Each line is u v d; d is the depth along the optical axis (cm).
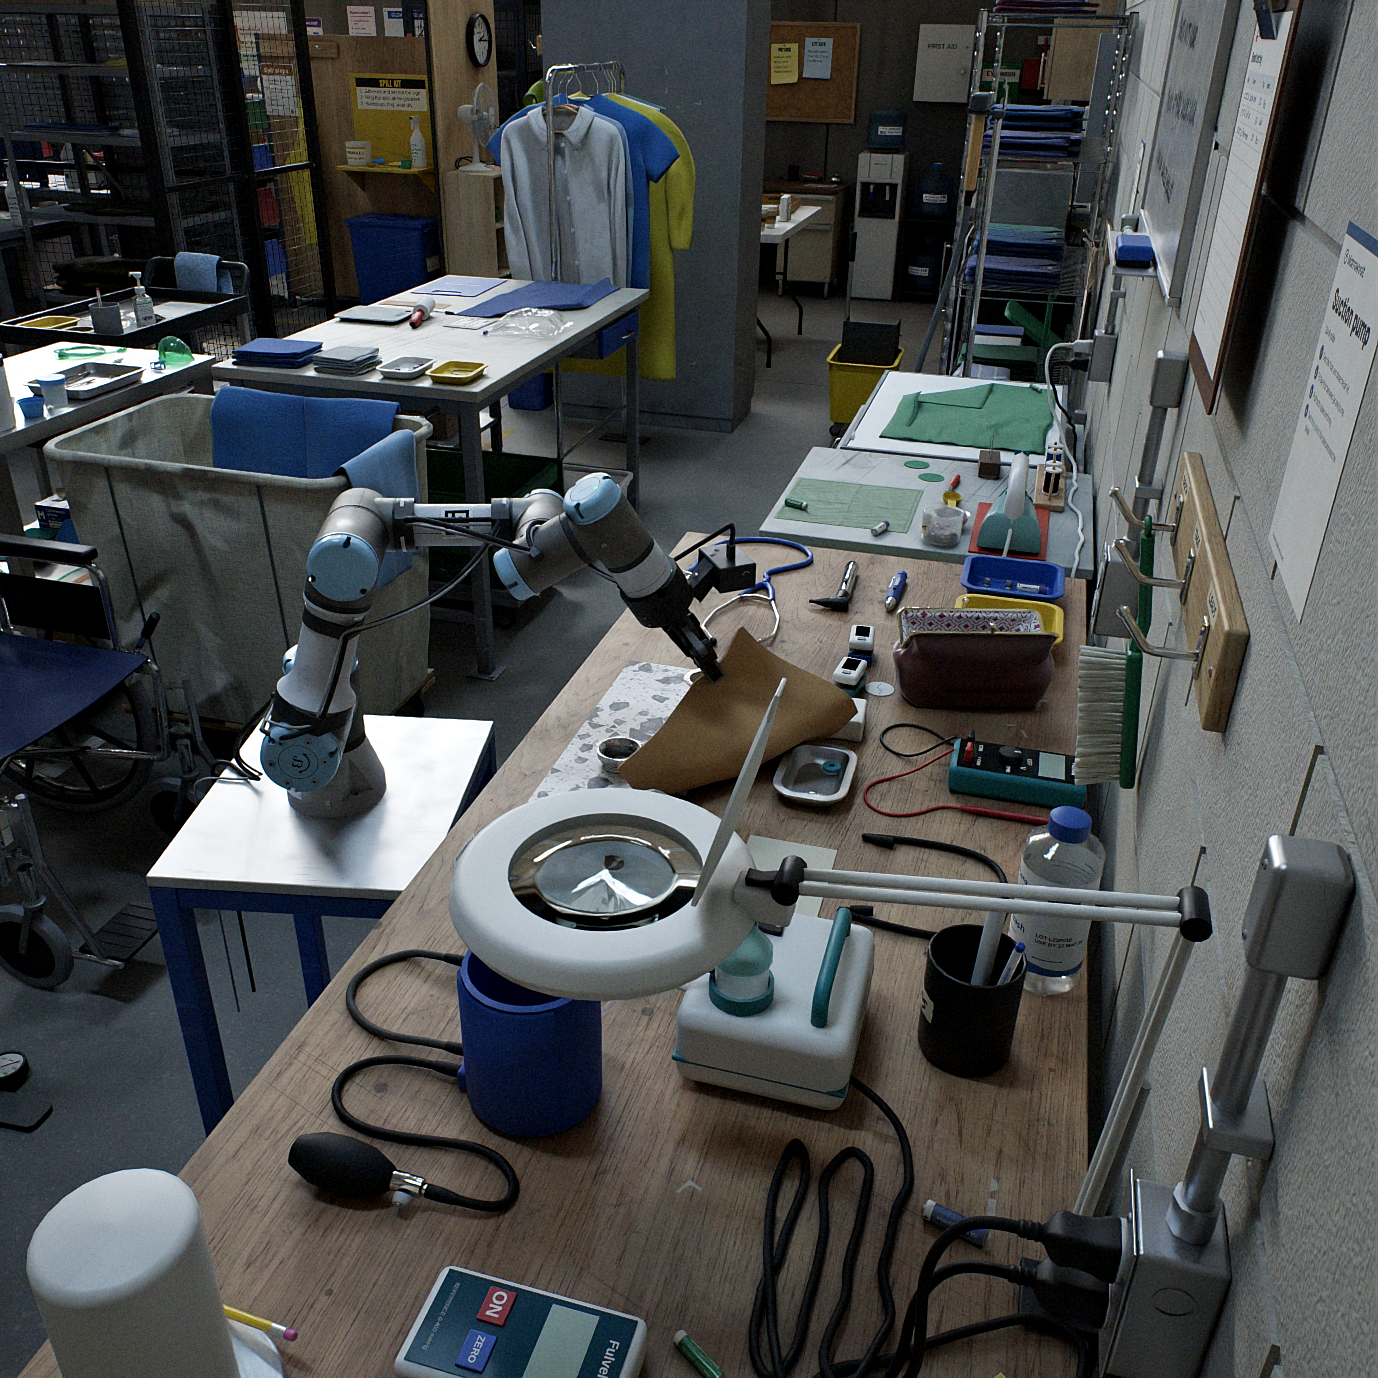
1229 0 140.9
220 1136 101.8
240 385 344.5
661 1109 105.1
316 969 202.4
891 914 128.8
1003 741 160.5
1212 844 85.6
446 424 516.4
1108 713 127.6
